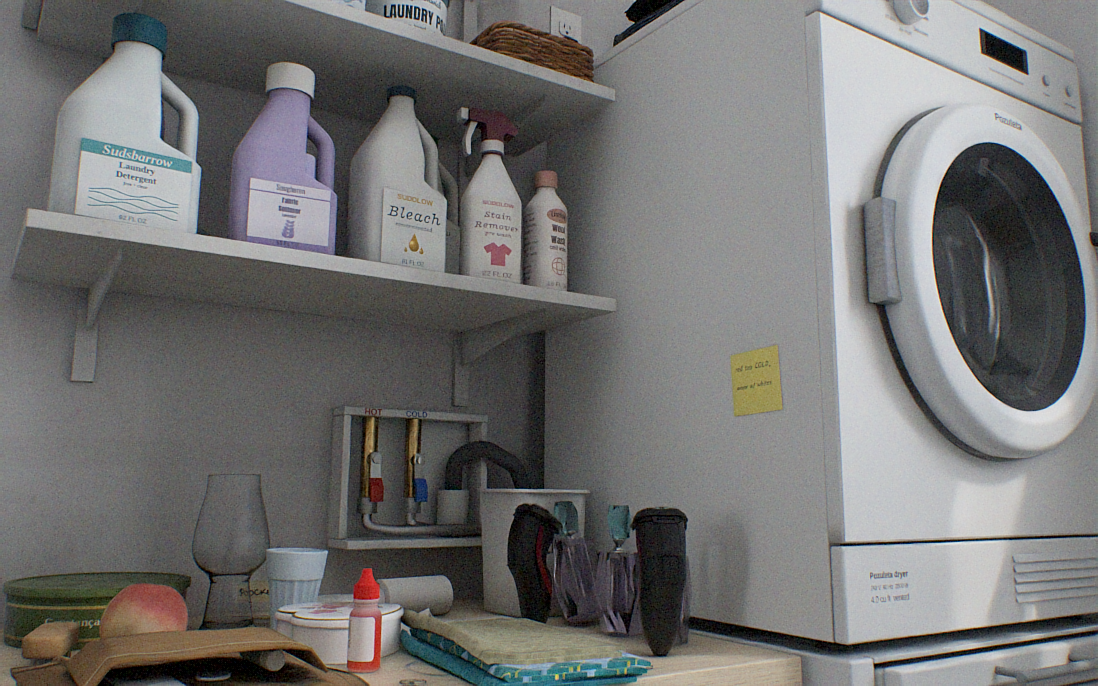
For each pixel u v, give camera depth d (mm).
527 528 1053
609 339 1309
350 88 1289
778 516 1010
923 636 1075
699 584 1104
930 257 1006
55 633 823
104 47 1176
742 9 1142
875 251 1001
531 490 1190
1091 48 1400
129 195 979
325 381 1322
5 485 1084
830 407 964
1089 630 1169
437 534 1314
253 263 1013
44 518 1102
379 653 839
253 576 1228
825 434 966
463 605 1307
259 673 711
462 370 1436
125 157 982
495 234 1224
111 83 992
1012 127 1147
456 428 1422
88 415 1144
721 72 1163
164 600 854
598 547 1281
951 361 1003
